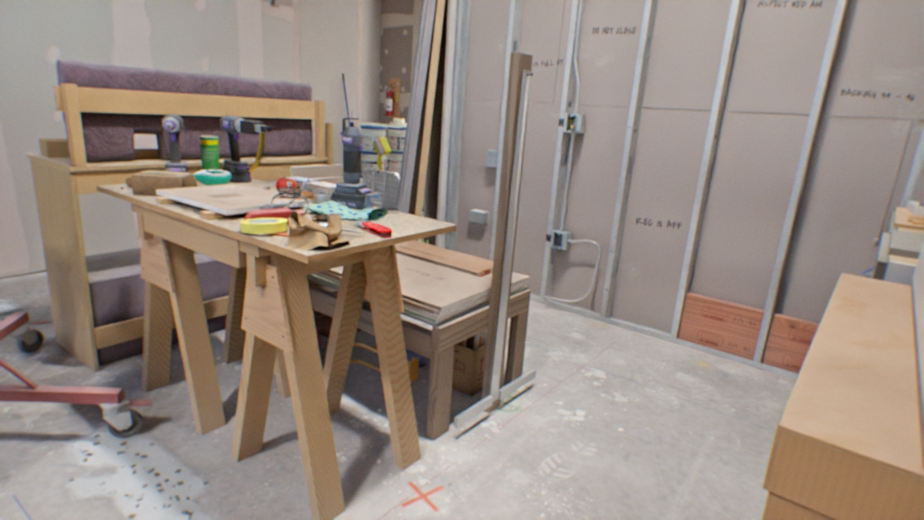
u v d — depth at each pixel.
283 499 1.655
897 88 2.317
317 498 1.549
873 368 0.704
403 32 8.817
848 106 2.424
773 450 0.564
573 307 3.434
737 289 2.828
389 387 1.787
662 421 2.209
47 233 2.380
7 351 2.455
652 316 3.130
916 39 2.257
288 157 2.884
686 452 2.015
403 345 1.831
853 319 0.880
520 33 3.335
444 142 3.770
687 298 2.927
